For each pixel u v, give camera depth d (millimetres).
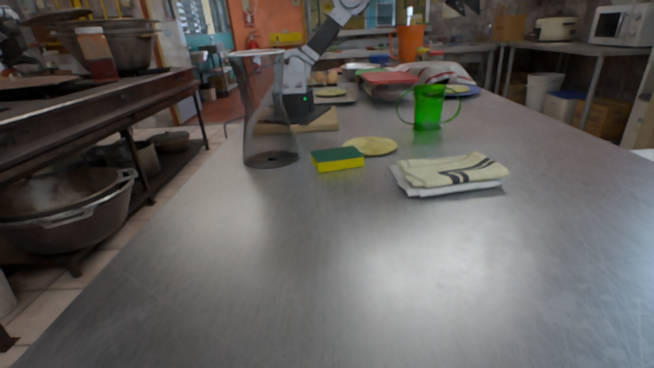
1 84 1847
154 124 4449
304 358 258
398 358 254
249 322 292
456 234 397
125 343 279
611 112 2429
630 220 406
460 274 335
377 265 353
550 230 395
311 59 802
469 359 251
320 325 286
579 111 2669
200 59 5375
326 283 332
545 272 331
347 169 592
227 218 457
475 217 429
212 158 677
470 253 364
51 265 1689
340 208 467
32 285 1702
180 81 2940
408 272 341
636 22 2167
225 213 470
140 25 2644
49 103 1662
